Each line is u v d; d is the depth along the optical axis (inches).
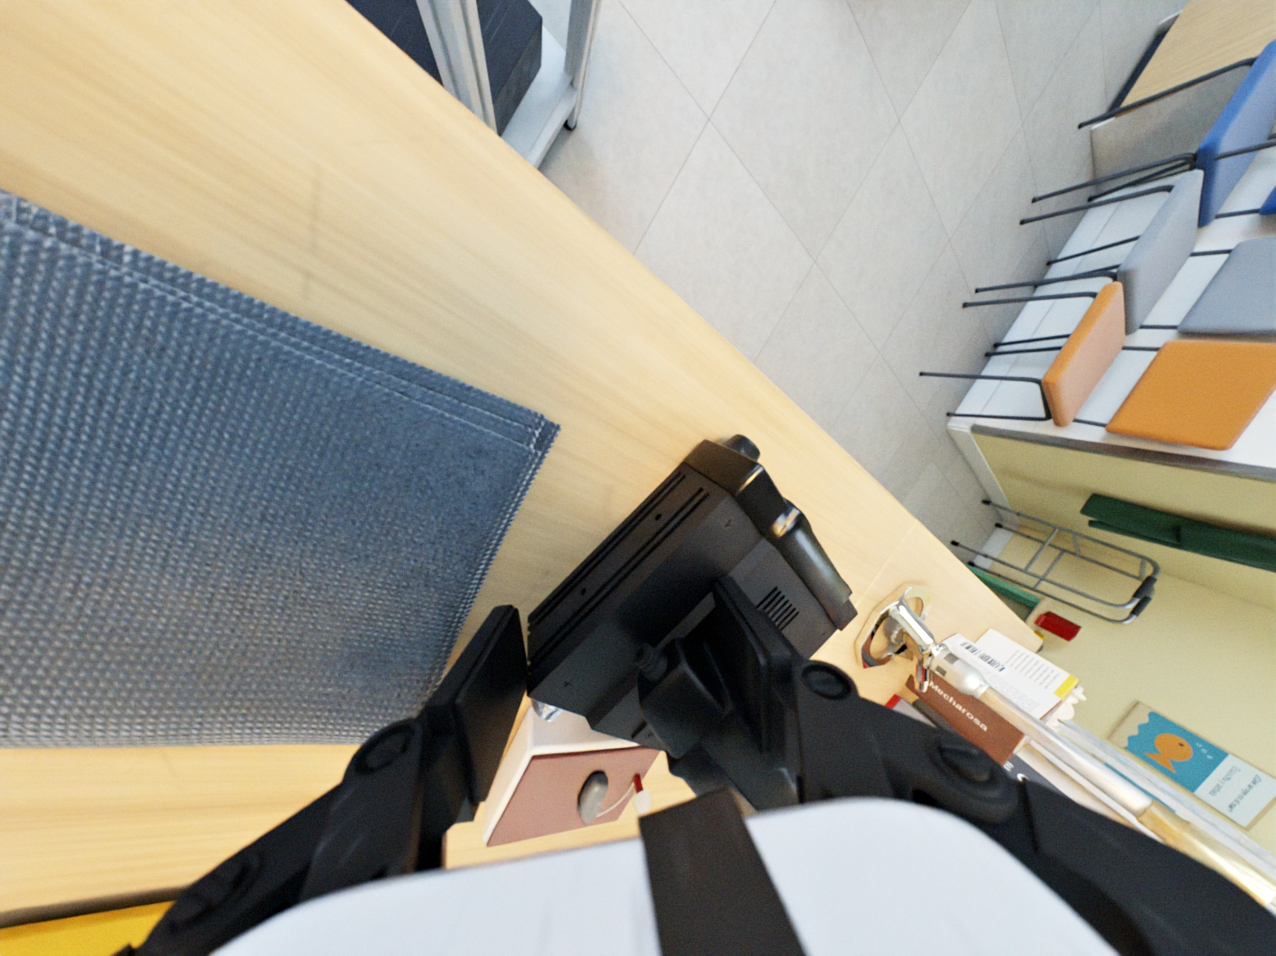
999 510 94.80
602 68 28.89
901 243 48.34
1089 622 78.48
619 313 3.87
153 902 4.13
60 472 2.45
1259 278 41.03
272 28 2.26
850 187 42.09
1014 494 80.62
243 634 3.26
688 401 4.61
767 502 3.85
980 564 99.94
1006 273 60.22
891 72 38.87
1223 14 46.10
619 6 27.82
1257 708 58.06
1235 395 39.05
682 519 4.02
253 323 2.63
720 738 2.99
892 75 39.04
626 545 4.37
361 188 2.72
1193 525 50.49
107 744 2.87
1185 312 47.83
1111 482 54.82
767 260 41.24
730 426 5.02
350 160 2.64
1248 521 44.83
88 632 2.73
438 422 3.35
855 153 40.73
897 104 40.58
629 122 31.04
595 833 7.64
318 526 3.25
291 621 3.44
